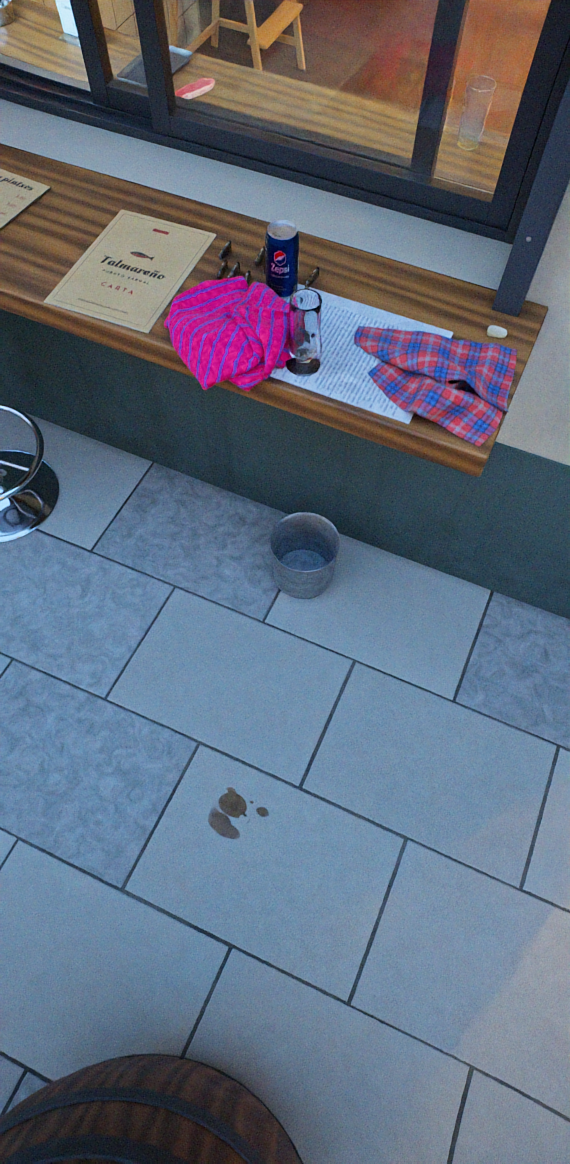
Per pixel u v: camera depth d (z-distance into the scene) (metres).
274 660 1.986
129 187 1.414
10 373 2.240
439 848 1.750
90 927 1.647
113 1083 1.005
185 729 1.883
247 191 1.416
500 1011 1.581
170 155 1.472
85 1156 0.807
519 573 1.983
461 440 1.110
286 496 2.155
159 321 1.226
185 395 1.942
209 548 2.167
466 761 1.858
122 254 1.308
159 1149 0.838
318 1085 1.506
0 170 1.424
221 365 1.136
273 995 1.588
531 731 1.903
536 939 1.655
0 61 1.635
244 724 1.893
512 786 1.830
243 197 1.405
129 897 1.681
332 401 1.145
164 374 1.904
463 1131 1.475
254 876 1.709
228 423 1.965
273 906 1.678
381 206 1.398
